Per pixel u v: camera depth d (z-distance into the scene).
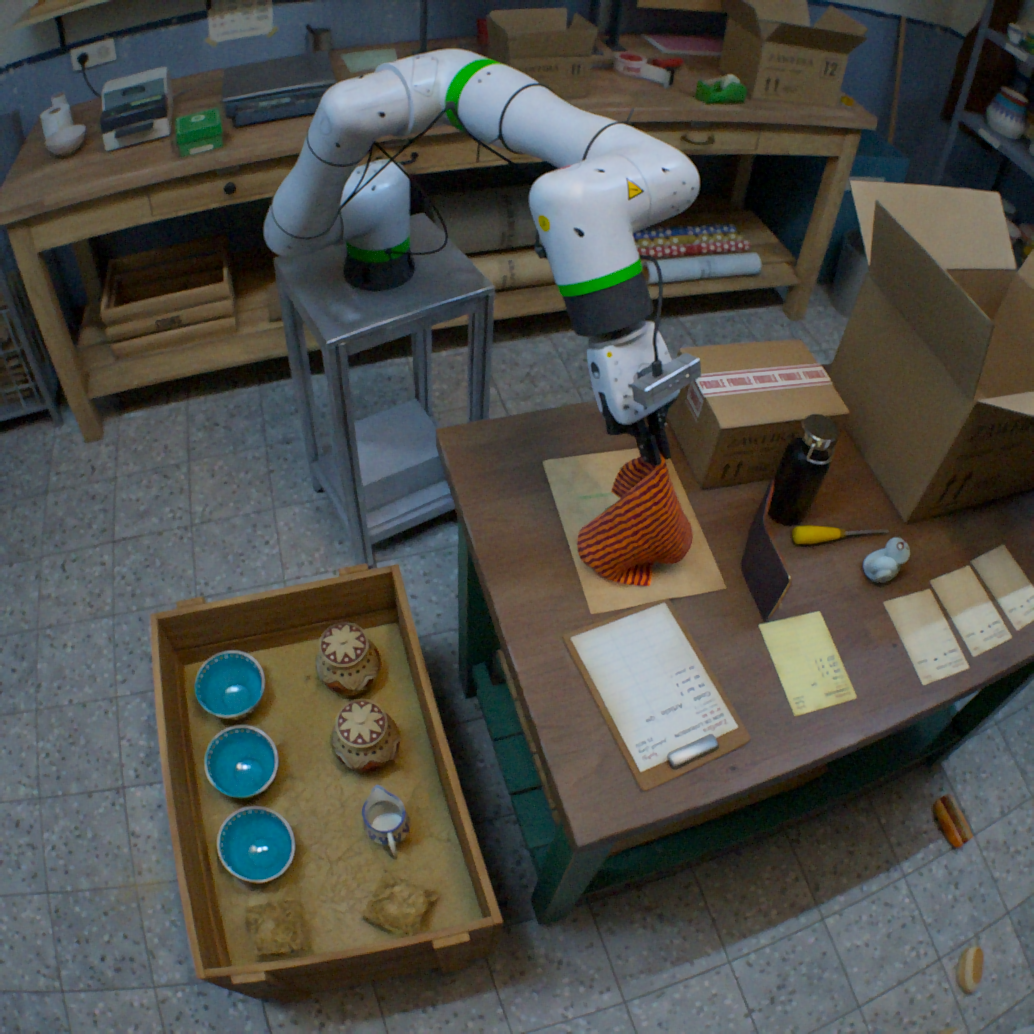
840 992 1.440
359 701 1.442
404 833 1.361
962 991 1.408
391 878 1.319
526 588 1.134
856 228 2.943
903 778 1.793
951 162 3.068
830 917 1.564
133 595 1.998
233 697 1.557
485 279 1.668
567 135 0.979
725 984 1.467
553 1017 1.416
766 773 0.970
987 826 1.697
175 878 1.533
